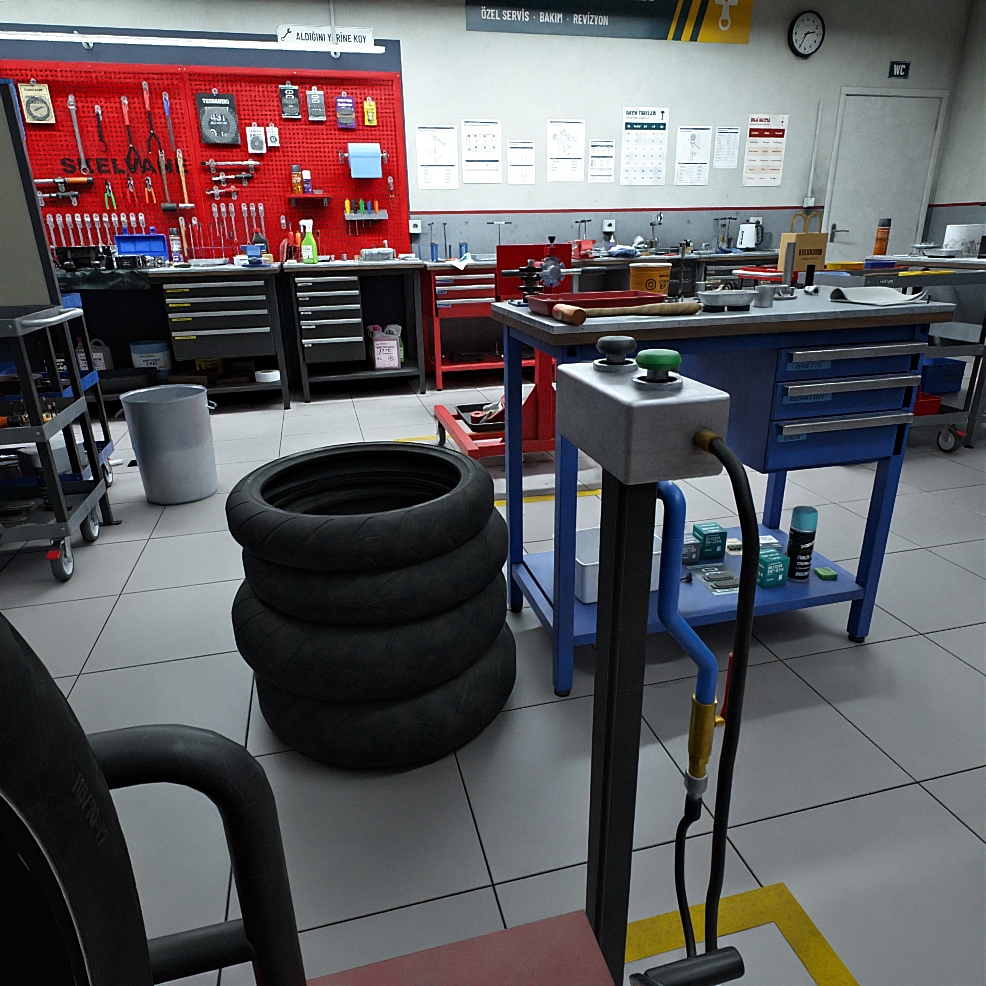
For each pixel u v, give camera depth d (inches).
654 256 199.67
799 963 42.32
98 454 116.86
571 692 67.54
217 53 175.42
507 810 53.93
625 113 204.98
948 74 226.20
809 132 221.14
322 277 176.72
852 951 42.94
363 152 184.45
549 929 23.84
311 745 56.64
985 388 133.48
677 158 213.33
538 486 122.12
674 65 203.95
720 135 214.23
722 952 23.96
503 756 59.50
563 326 53.03
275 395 196.06
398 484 70.61
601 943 32.80
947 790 54.99
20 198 92.16
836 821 52.33
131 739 14.99
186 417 113.17
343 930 44.89
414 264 180.18
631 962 42.57
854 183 231.06
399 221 198.36
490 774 57.55
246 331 169.95
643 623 26.89
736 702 21.62
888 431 65.80
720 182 219.42
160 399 121.80
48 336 100.87
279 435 156.67
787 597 70.66
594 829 31.23
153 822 53.51
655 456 21.52
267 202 188.36
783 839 50.88
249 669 72.17
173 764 15.02
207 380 176.53
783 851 49.91
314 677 53.01
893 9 214.48
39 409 84.43
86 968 12.31
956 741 60.15
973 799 54.08
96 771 12.12
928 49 221.64
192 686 69.61
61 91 169.09
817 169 226.05
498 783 56.60
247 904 16.88
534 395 117.60
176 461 114.30
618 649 26.33
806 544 72.01
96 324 189.27
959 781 55.85
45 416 96.20
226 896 47.38
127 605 85.25
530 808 54.08
